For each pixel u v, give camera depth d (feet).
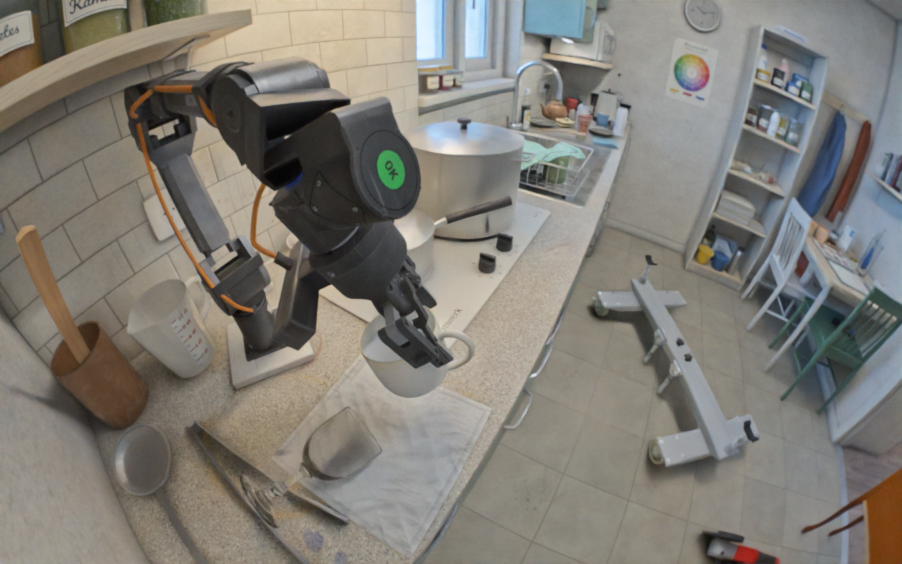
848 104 3.017
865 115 2.770
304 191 0.629
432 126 2.420
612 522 3.081
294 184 0.716
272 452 1.227
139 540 0.754
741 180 5.795
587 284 6.667
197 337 1.454
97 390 0.988
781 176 4.916
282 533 0.955
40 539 0.263
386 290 0.868
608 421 4.234
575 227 2.718
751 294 6.087
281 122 0.622
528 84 5.575
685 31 4.848
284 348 1.633
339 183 0.563
